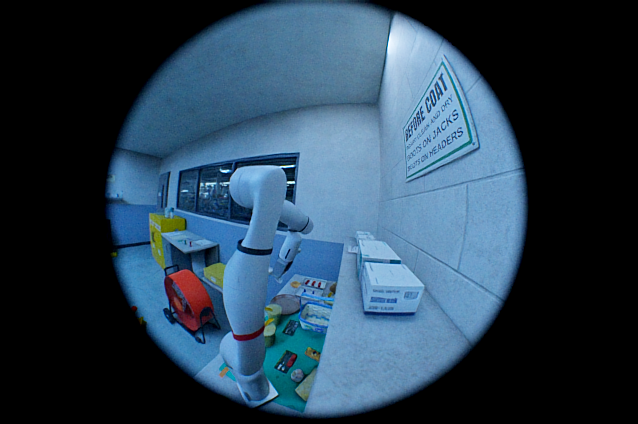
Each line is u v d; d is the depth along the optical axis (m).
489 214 0.130
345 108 1.197
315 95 1.118
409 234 0.481
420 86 0.308
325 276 1.229
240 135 1.537
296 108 1.335
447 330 0.132
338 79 0.885
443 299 0.205
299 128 1.319
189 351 0.563
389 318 0.205
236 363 0.150
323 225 1.242
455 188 0.230
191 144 1.920
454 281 0.190
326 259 1.229
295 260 1.307
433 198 0.329
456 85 0.149
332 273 1.212
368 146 1.144
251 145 1.476
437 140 0.280
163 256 1.405
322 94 1.098
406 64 0.350
